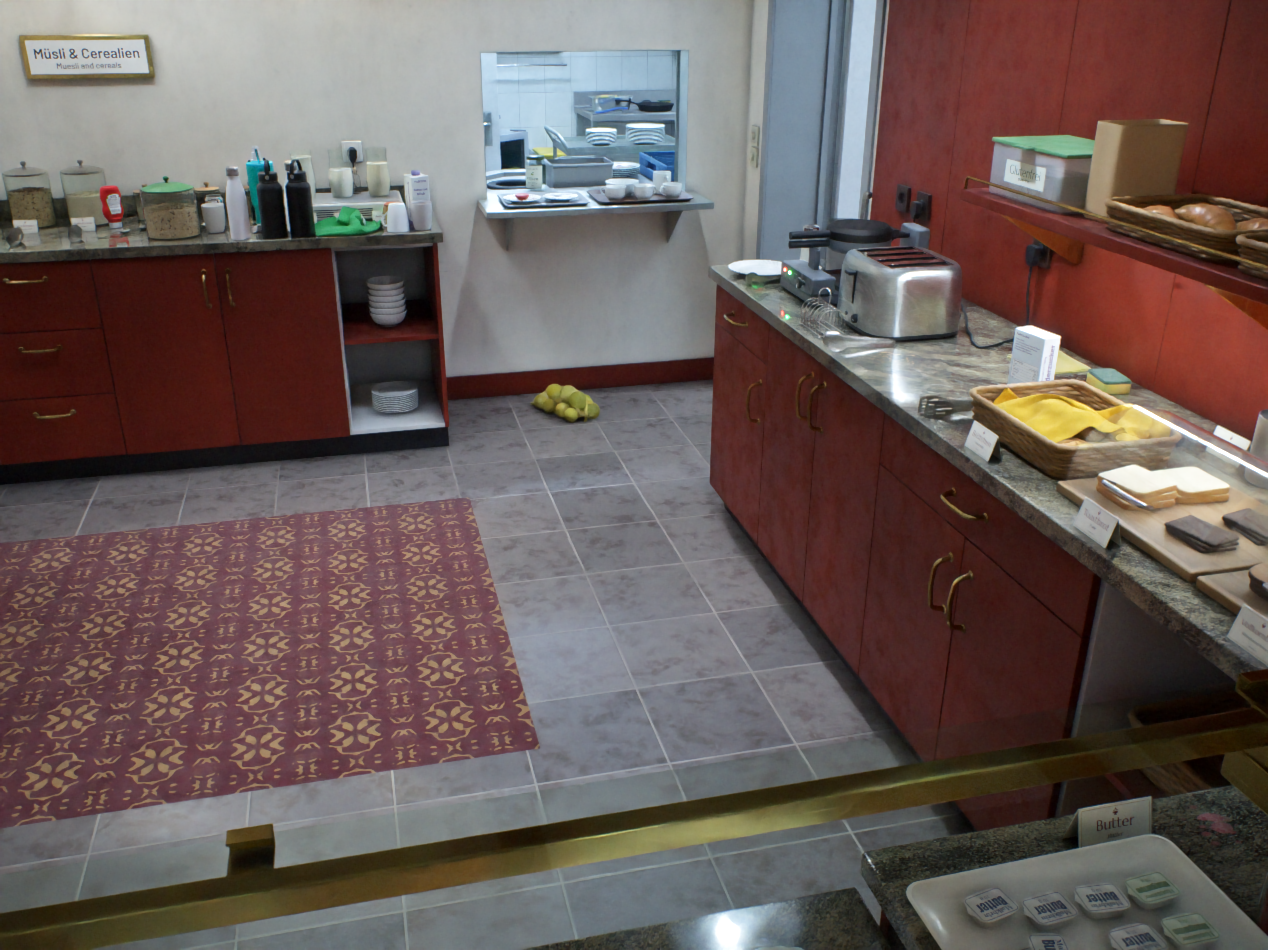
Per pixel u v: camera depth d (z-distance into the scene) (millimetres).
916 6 3485
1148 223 2179
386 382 4770
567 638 3302
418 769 2751
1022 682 2179
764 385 3423
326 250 4188
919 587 2560
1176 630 1697
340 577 3637
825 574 3094
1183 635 1683
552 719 2939
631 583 3605
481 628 3352
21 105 4317
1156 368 2589
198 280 4121
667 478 4368
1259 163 2241
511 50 4661
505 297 5065
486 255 4970
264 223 4098
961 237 3357
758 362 3455
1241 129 2278
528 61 8394
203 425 4335
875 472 2727
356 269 4827
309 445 4529
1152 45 2502
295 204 4088
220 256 4107
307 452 4538
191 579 3623
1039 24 2892
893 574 2683
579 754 2806
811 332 3035
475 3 4558
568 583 3604
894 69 3660
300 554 3783
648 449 4639
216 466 4467
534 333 5164
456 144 4755
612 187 4846
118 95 4382
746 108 4989
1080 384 2432
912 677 2637
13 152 4373
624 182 4985
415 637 3305
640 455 4580
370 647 3255
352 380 5013
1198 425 2291
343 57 4520
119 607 3460
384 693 3045
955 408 2449
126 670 3144
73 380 4155
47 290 4012
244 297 4184
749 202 5088
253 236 4163
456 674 3129
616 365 5310
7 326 4028
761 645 3269
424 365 5065
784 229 4966
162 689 3060
